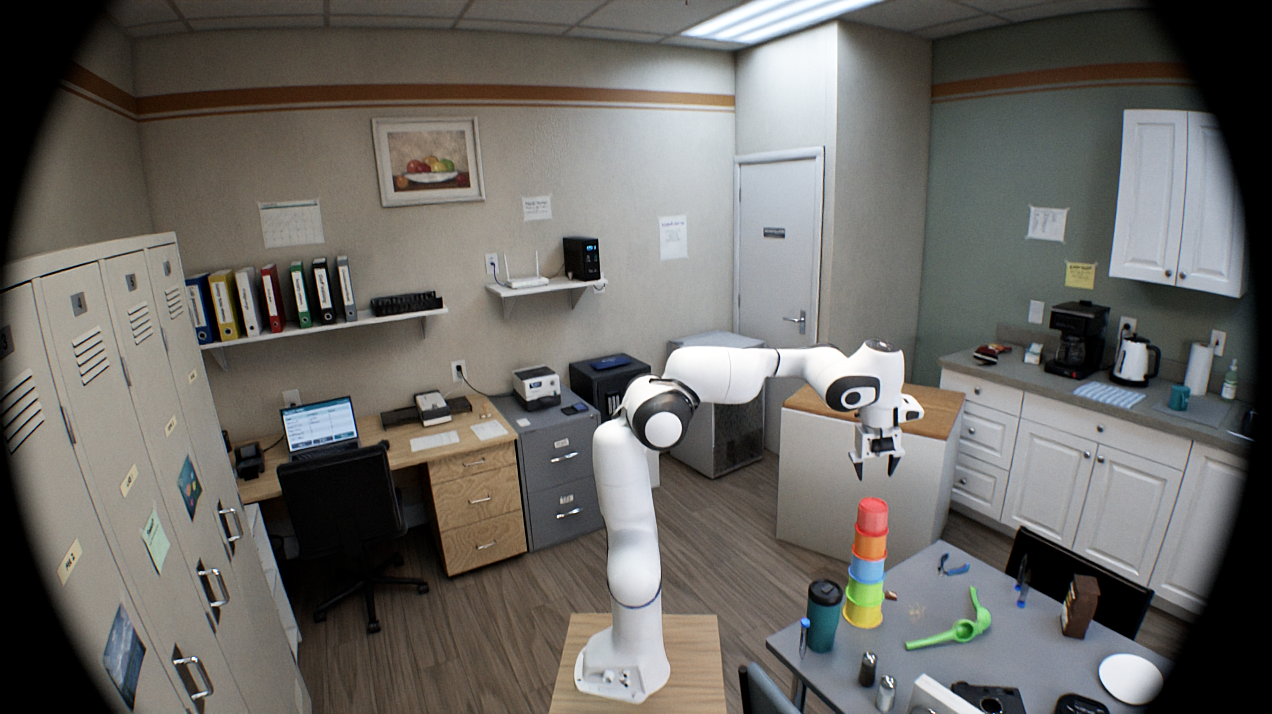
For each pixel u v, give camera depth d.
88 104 1.593
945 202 3.332
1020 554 1.549
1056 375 2.546
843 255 3.182
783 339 3.609
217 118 2.324
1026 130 2.805
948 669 1.203
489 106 2.904
